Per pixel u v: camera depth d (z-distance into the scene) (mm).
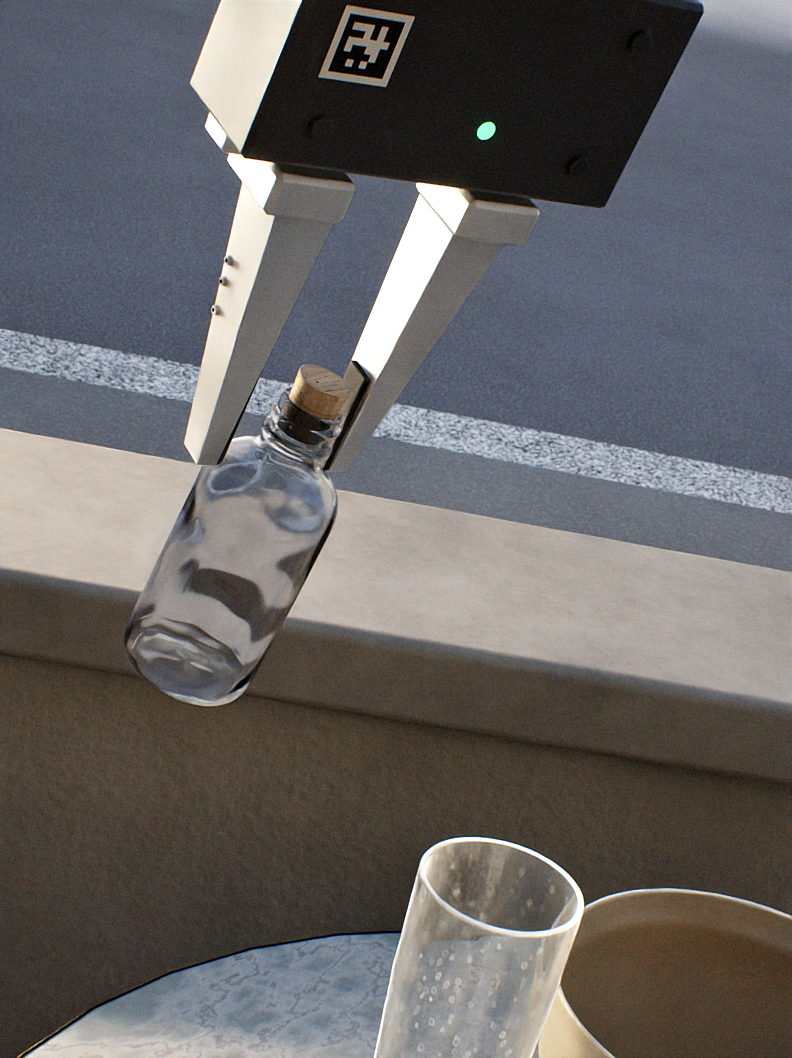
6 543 1143
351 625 1148
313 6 502
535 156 561
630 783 1214
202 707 1175
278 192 539
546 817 1219
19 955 1232
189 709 1175
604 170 575
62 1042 947
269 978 1022
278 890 1226
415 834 1218
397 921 1240
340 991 1026
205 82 537
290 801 1203
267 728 1183
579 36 542
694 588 1295
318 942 1058
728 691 1179
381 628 1152
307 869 1222
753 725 1181
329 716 1183
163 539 1190
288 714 1181
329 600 1169
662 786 1216
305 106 520
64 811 1196
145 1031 967
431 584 1216
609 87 557
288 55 508
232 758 1189
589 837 1226
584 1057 859
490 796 1211
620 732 1177
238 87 524
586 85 553
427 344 603
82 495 1218
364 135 533
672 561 1324
